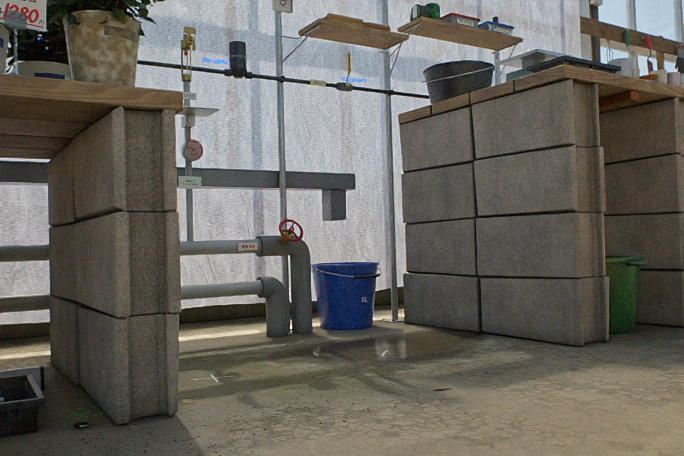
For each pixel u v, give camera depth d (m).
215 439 1.043
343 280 2.307
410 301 2.423
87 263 1.354
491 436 1.014
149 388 1.193
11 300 1.776
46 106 1.148
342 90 2.428
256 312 2.853
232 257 2.365
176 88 2.285
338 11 2.669
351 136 2.675
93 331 1.304
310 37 2.584
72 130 1.384
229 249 2.125
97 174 1.268
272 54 2.484
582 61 1.898
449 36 2.639
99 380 1.258
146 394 1.190
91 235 1.316
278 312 2.198
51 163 1.740
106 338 1.192
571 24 3.464
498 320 2.062
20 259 1.797
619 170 2.288
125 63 1.258
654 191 2.173
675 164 2.107
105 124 1.203
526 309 1.963
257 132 2.436
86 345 1.379
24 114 1.207
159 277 1.209
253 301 2.399
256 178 2.273
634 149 2.236
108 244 1.189
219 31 2.374
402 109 2.809
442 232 2.282
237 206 2.377
